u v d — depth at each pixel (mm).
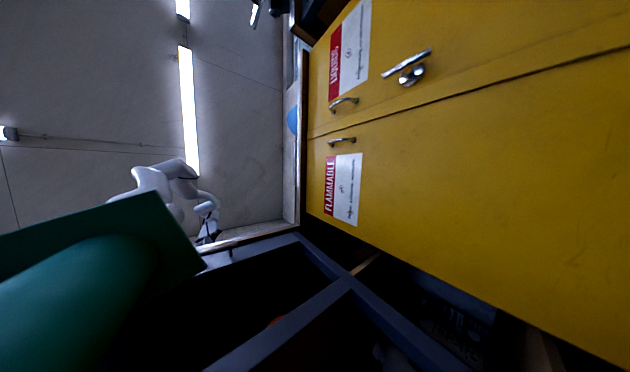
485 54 201
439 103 250
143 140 1366
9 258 171
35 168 1020
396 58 306
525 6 167
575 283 151
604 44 127
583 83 141
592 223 142
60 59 1026
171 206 448
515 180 186
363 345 509
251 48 1851
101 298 143
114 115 1234
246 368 193
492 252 206
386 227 348
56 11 981
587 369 300
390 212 338
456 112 232
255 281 462
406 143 300
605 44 126
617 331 128
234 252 455
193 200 1676
